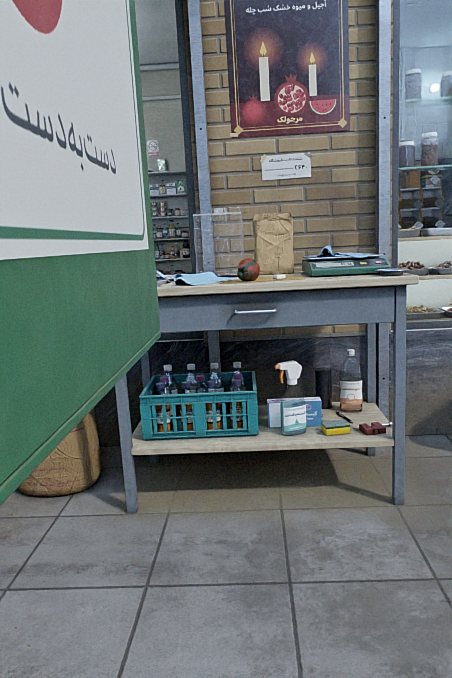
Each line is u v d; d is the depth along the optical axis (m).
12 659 1.219
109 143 0.202
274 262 2.032
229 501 1.910
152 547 1.643
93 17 0.187
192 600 1.389
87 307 0.168
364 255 1.822
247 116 2.198
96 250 0.179
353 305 1.695
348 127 2.193
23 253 0.121
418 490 1.918
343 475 2.070
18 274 0.119
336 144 2.209
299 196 2.255
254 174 2.243
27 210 0.124
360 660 1.164
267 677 1.131
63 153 0.151
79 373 0.158
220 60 2.162
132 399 2.455
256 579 1.461
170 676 1.147
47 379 0.133
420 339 2.356
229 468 2.189
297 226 2.279
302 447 1.796
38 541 1.711
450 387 2.393
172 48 6.905
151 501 1.940
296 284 1.656
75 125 0.162
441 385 2.393
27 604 1.407
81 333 0.161
